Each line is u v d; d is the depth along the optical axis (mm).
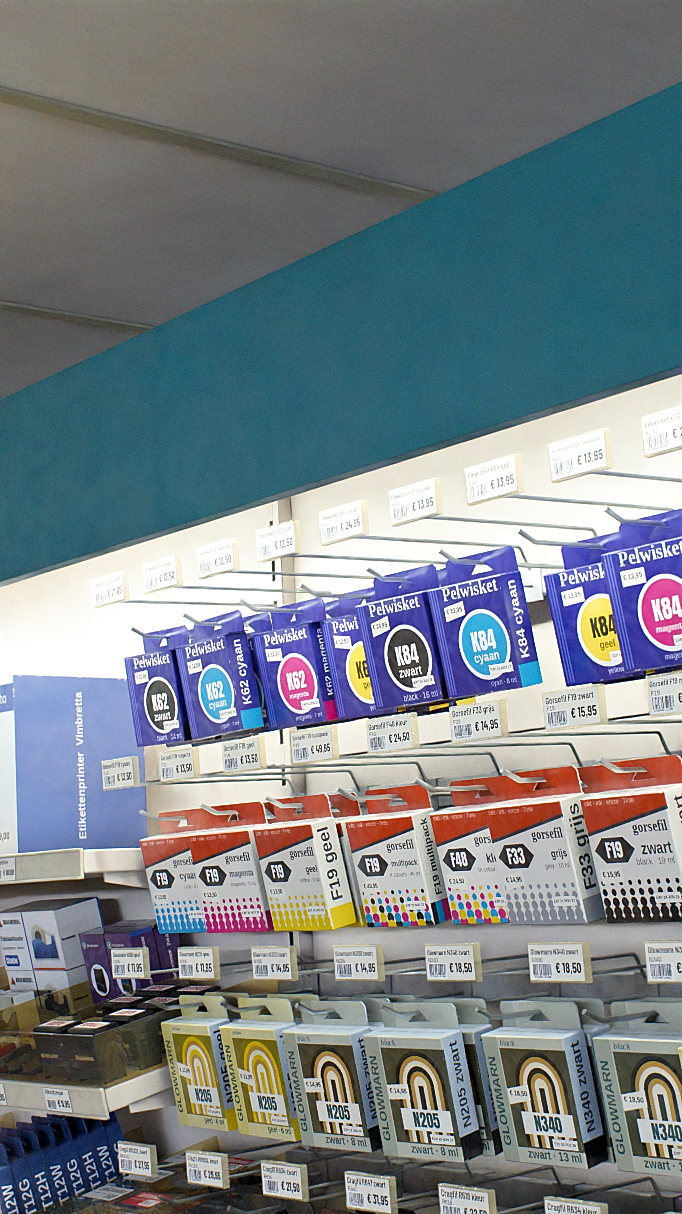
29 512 2023
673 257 1334
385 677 1853
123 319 2645
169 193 2177
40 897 2793
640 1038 1611
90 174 2107
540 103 1979
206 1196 2083
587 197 1402
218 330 1765
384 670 1853
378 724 1756
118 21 1742
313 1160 2020
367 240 1601
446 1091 1750
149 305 2588
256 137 2028
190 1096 2109
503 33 1810
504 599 1721
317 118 1987
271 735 2374
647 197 1356
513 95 1955
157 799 2566
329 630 1967
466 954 1649
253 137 2028
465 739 1665
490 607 1735
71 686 2379
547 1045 1679
